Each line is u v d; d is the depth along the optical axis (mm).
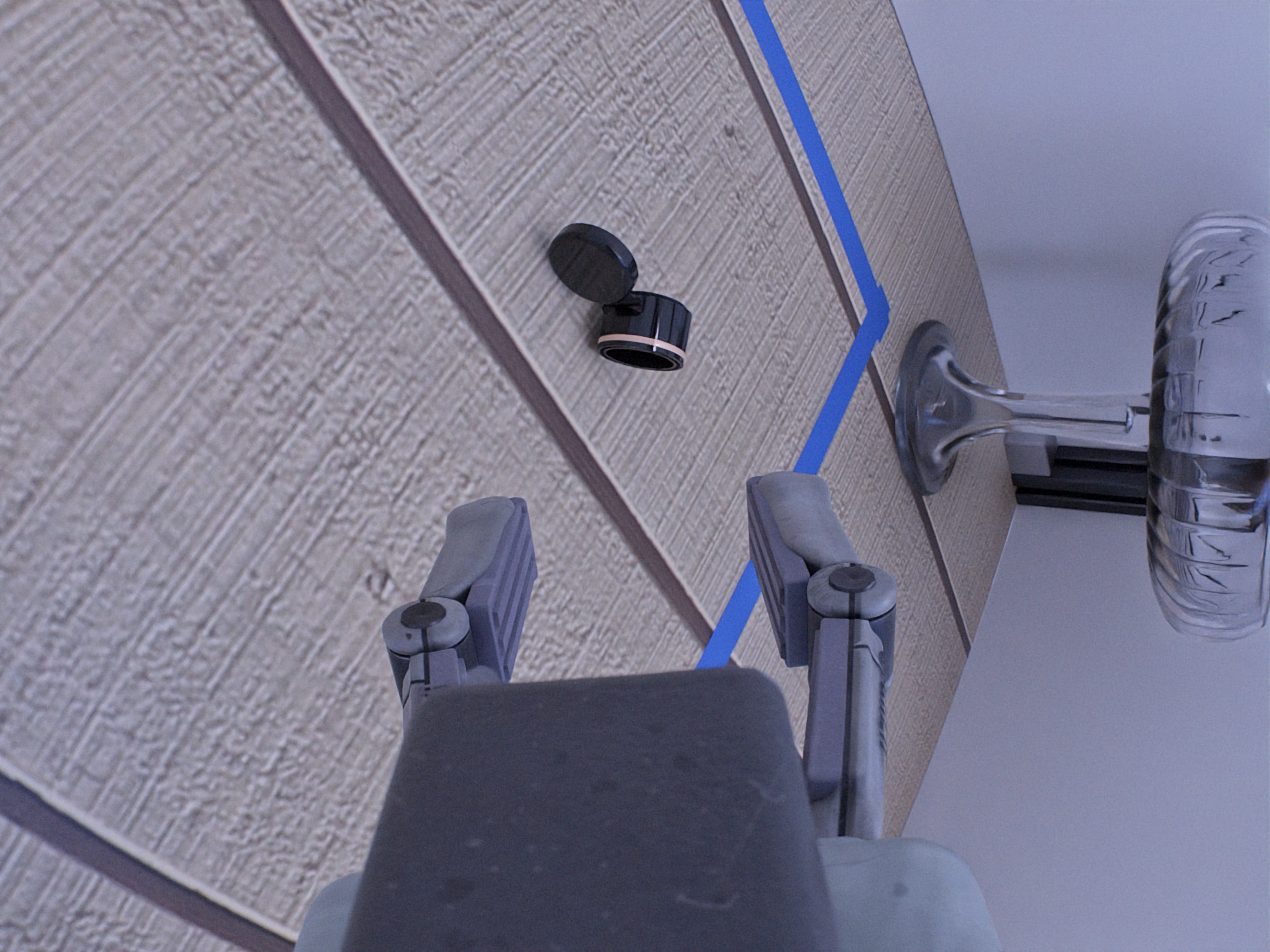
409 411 267
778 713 50
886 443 536
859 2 480
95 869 191
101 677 195
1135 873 527
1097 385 679
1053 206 576
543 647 320
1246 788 522
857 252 489
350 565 255
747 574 423
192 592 215
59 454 184
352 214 244
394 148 252
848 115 473
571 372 321
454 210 273
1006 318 676
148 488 204
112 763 197
